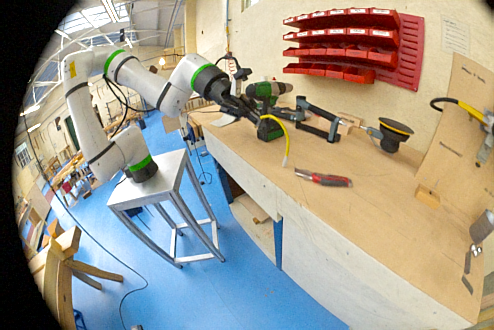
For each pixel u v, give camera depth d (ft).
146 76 0.969
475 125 0.554
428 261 0.606
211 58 6.045
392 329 0.843
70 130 8.962
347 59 2.040
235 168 1.932
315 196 1.159
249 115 1.178
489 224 0.393
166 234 3.625
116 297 1.485
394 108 1.978
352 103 2.561
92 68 0.440
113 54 0.594
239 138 1.991
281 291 2.730
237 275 2.991
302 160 1.560
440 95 1.229
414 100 1.632
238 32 3.756
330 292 1.618
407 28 0.998
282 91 1.655
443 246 0.650
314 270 1.658
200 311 2.127
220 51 5.135
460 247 0.575
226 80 1.121
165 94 1.107
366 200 1.111
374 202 1.090
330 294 1.651
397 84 1.700
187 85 1.155
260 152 1.684
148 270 2.579
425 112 1.567
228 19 3.544
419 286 0.497
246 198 4.023
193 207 4.581
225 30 3.828
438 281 0.463
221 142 1.965
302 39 2.164
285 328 2.023
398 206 1.036
